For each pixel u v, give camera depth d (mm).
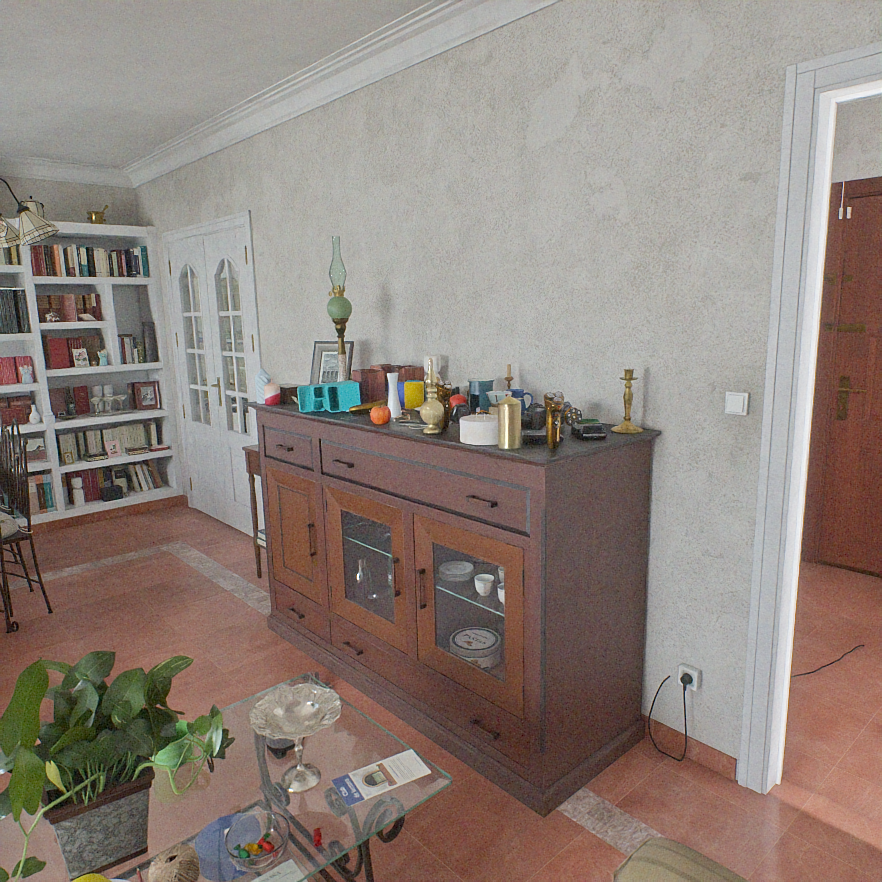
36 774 1194
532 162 2415
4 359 4672
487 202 2601
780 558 1960
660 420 2186
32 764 1191
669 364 2133
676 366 2117
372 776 1562
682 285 2063
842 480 3759
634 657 2303
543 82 2331
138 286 5422
